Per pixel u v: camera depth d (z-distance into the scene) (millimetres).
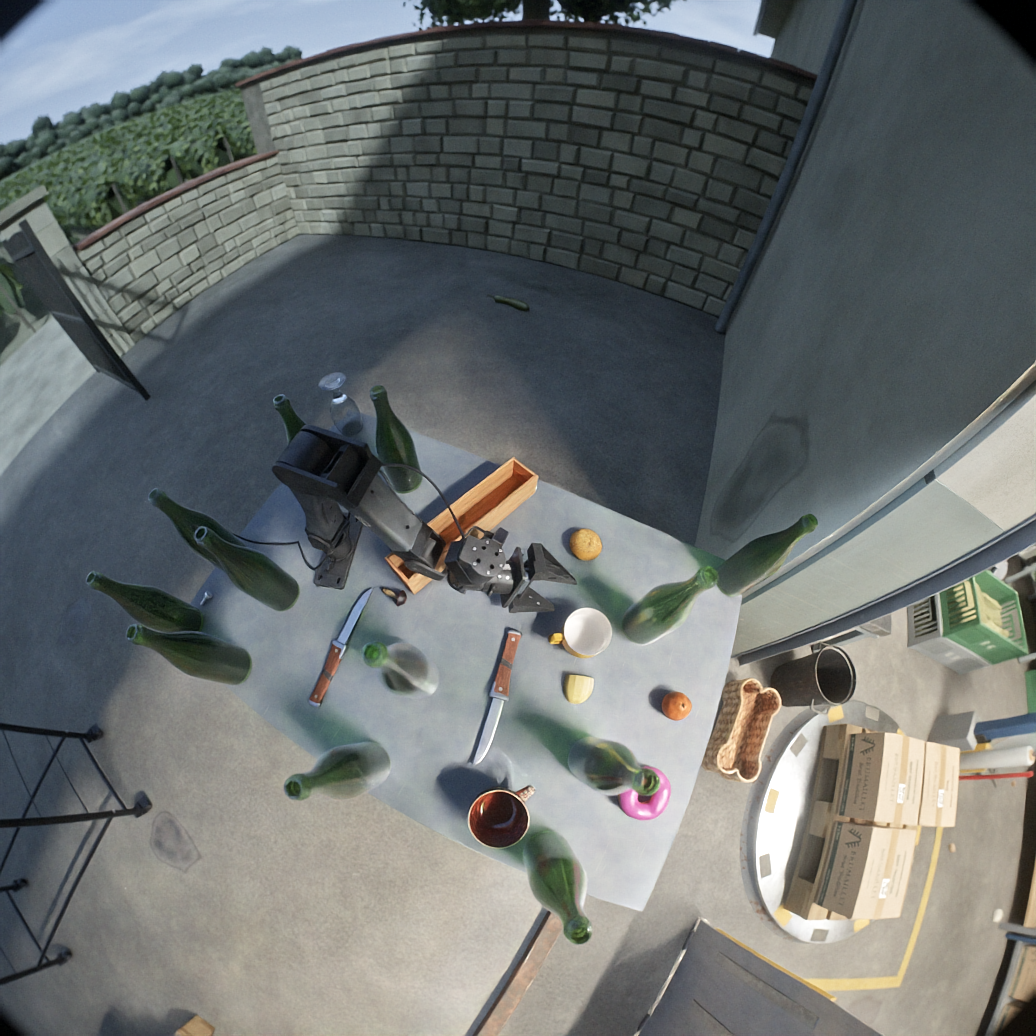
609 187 2344
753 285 2149
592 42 1386
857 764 940
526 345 2421
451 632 736
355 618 730
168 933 709
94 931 591
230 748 1171
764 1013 445
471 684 688
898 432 528
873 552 629
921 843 897
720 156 1775
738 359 2054
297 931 840
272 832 1030
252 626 715
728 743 1144
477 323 2550
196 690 1266
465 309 2653
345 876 982
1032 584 1536
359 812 1112
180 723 1186
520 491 830
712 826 1097
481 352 2365
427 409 2081
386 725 640
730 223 2156
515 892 993
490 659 713
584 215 2623
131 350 2596
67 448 1952
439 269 3042
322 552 810
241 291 3003
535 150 2271
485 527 818
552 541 845
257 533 827
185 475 1823
